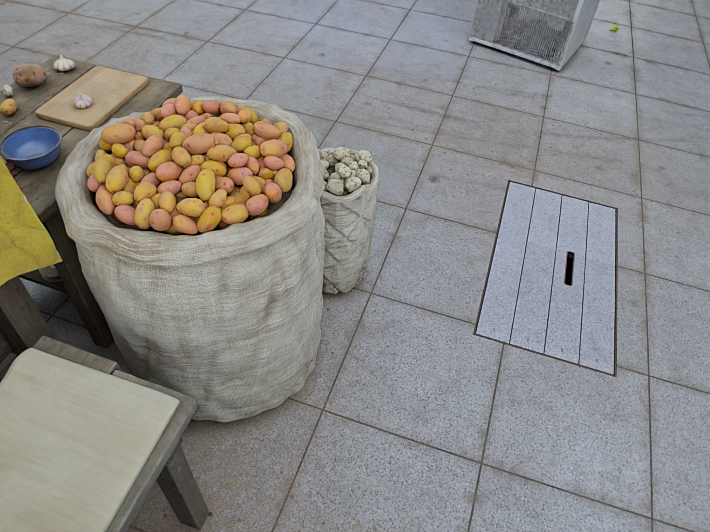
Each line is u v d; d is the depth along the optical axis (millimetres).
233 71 2420
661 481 1275
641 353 1523
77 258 1214
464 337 1526
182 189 908
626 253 1791
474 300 1617
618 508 1228
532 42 2584
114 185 887
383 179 1970
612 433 1353
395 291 1623
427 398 1391
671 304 1653
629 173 2090
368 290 1619
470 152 2114
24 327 1023
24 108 1283
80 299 1279
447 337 1522
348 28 2775
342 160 1372
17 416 814
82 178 936
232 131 1010
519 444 1321
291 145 1025
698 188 2056
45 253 910
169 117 1020
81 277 1246
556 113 2348
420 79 2469
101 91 1320
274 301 1005
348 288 1569
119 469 773
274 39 2648
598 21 3048
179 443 882
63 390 844
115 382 863
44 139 1171
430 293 1625
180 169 926
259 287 949
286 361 1175
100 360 900
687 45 2923
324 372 1424
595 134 2258
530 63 2644
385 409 1364
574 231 1849
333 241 1395
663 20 3132
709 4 3371
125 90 1328
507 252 1761
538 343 1528
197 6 2855
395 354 1475
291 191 1029
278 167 973
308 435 1306
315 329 1229
